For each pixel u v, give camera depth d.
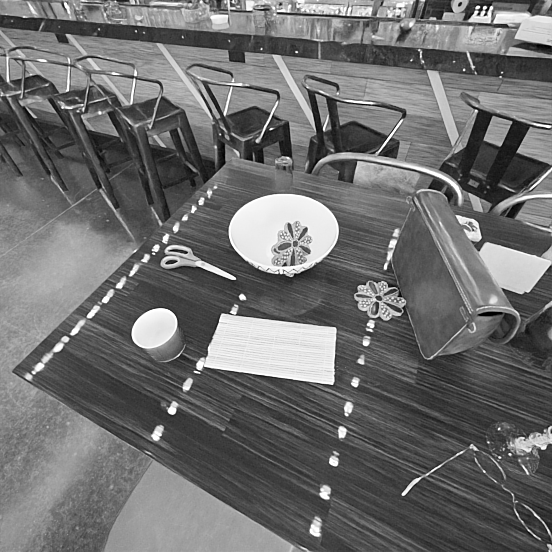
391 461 0.440
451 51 1.252
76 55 2.383
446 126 1.656
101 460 1.226
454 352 0.513
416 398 0.497
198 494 0.645
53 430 1.305
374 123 1.811
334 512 0.403
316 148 1.474
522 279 0.601
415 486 0.420
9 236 2.155
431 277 0.507
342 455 0.446
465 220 0.723
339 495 0.415
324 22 1.667
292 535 0.389
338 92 1.445
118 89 2.458
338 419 0.479
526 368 0.525
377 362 0.539
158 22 1.787
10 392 1.419
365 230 0.770
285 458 0.446
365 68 1.623
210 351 0.549
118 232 2.152
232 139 1.532
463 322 0.418
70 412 1.352
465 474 0.427
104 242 2.087
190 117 2.357
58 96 1.938
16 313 1.714
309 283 0.661
